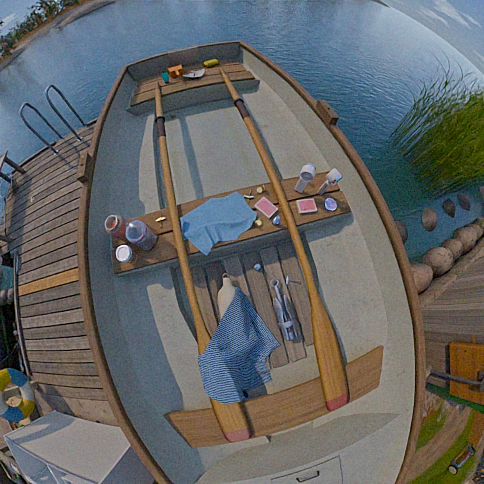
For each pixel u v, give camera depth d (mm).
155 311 909
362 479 397
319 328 753
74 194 1635
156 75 1298
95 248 817
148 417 613
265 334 932
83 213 762
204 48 1206
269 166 945
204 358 724
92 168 851
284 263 1031
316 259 973
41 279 1397
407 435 413
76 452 562
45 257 1457
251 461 580
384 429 495
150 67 1237
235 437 619
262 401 693
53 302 1342
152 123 1247
